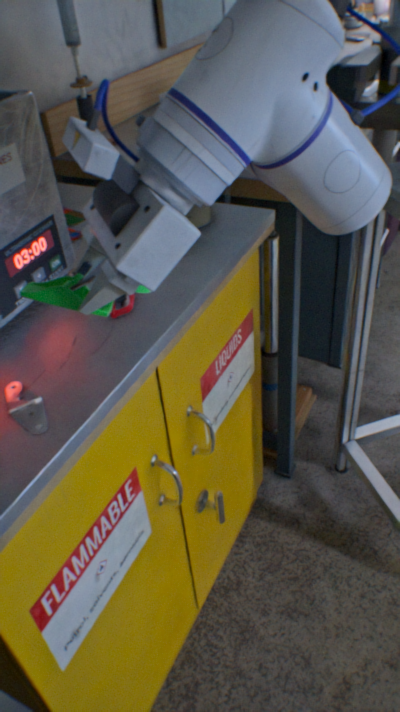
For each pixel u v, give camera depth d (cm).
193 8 167.2
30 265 77.7
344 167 54.6
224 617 131.4
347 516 150.5
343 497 155.4
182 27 164.1
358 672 119.6
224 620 130.8
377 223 113.2
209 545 121.7
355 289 124.8
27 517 56.0
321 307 187.5
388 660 121.0
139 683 102.4
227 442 116.9
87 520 72.5
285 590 135.4
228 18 47.4
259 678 120.2
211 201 52.8
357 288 122.9
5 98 73.3
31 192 75.2
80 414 62.5
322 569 139.0
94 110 48.2
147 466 84.9
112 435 73.4
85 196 114.2
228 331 102.9
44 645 69.9
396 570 137.2
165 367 81.7
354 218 59.3
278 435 153.7
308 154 52.4
